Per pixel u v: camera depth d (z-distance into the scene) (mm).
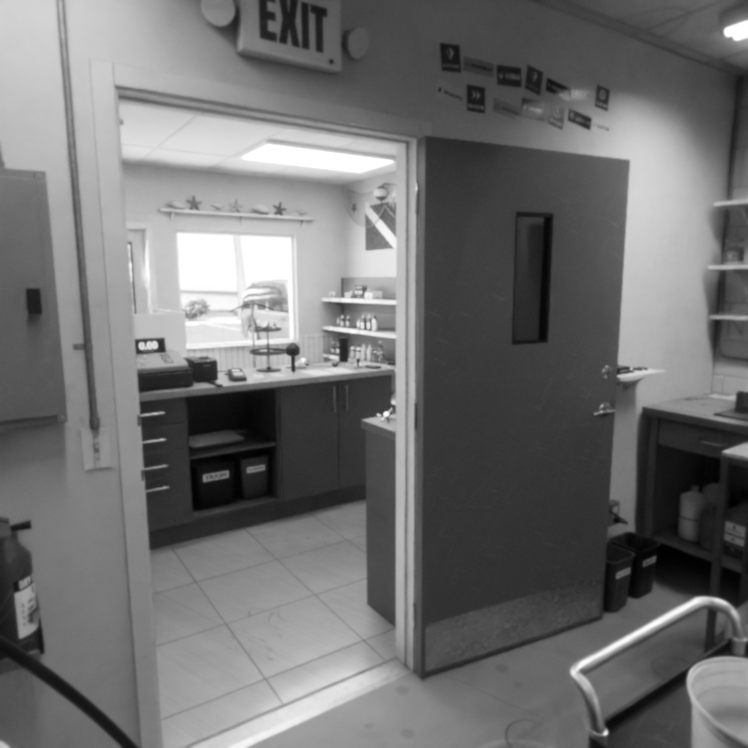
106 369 1592
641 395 2993
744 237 3150
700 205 3063
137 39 1530
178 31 1581
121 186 1554
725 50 2745
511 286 2231
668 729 920
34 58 1414
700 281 3158
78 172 1495
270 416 3789
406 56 1979
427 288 2077
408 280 2153
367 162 5103
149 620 1735
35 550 1554
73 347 1539
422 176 2027
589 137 2529
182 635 2614
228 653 2486
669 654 2467
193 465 3755
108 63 1491
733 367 3256
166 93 1576
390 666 2389
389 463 2584
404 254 2143
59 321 1515
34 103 1426
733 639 1105
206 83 1627
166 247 5563
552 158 2229
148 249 5467
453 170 2055
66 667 1635
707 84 2957
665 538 3000
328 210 6440
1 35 1373
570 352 2404
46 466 1542
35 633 1490
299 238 6295
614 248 2427
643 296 2892
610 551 2916
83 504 1604
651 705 971
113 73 1501
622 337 2842
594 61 2485
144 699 1758
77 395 1561
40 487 1541
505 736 2023
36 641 1494
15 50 1392
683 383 3196
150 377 3265
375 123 1935
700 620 2713
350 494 4156
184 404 3384
